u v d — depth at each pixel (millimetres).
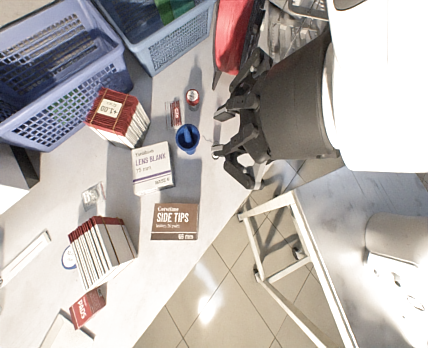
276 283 1052
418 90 54
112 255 238
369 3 56
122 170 356
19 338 262
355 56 63
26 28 331
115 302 285
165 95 424
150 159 334
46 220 316
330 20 66
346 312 303
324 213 357
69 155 358
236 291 1023
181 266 308
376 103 63
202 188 356
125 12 467
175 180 357
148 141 381
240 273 1055
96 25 393
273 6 567
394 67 56
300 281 1064
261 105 120
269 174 1277
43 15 339
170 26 362
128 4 427
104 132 312
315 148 101
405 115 58
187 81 442
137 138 353
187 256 314
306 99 90
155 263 307
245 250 1098
